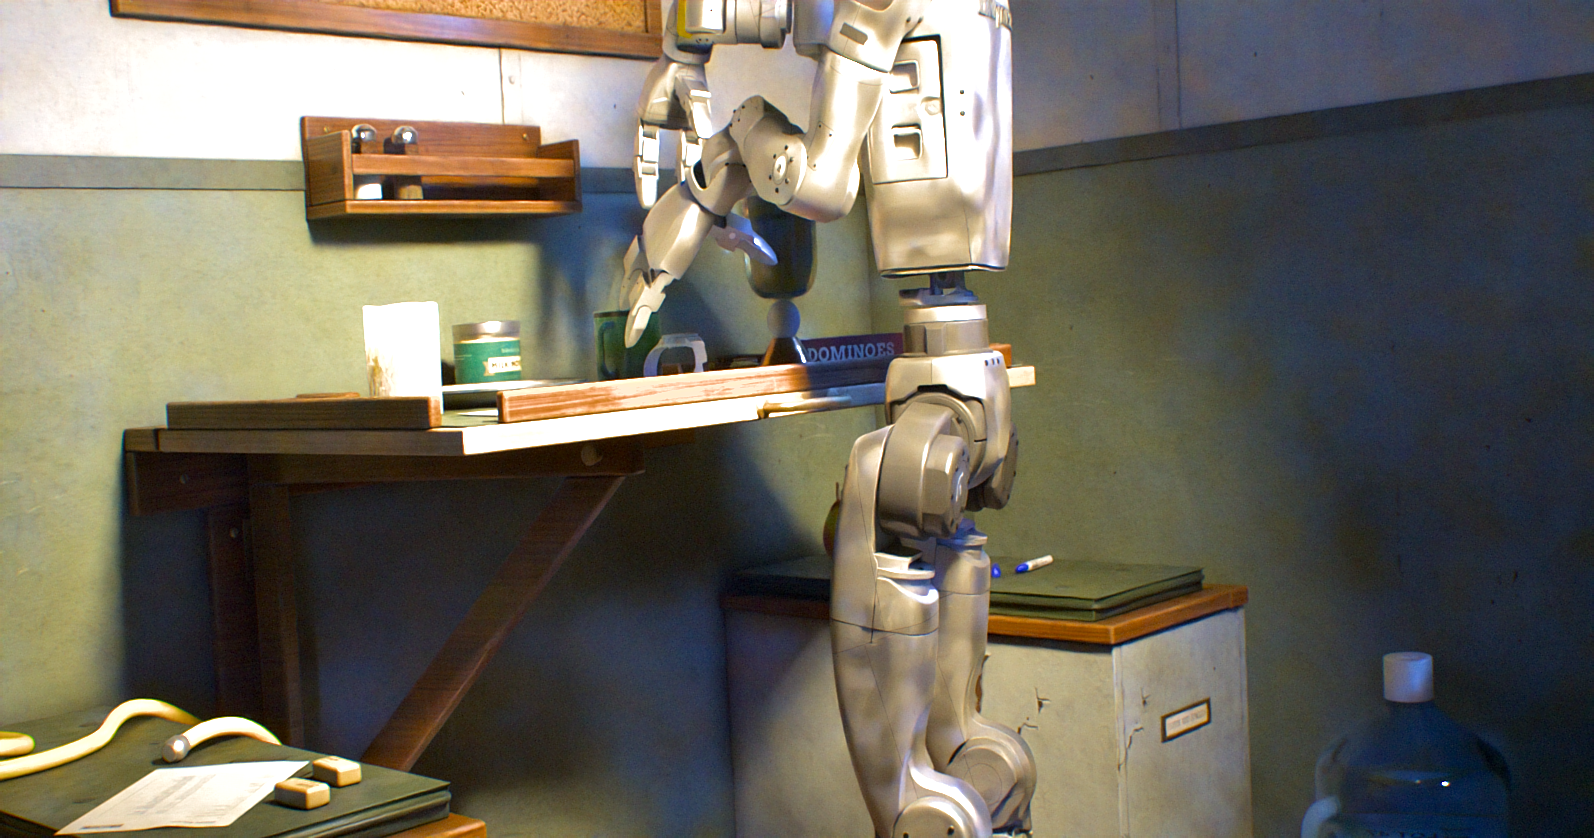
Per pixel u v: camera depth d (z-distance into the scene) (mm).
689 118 2109
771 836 2740
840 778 2631
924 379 1773
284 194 2221
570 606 2556
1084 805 2333
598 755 2593
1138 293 2671
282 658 2132
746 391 1881
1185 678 2413
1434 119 2338
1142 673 2334
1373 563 2444
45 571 2000
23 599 1982
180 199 2120
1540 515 2283
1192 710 2423
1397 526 2417
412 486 2359
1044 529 2821
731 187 1858
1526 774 2319
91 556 2039
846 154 1697
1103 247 2708
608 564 2608
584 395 1718
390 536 2334
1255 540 2566
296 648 2150
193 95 2132
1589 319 2224
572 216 2560
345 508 2284
